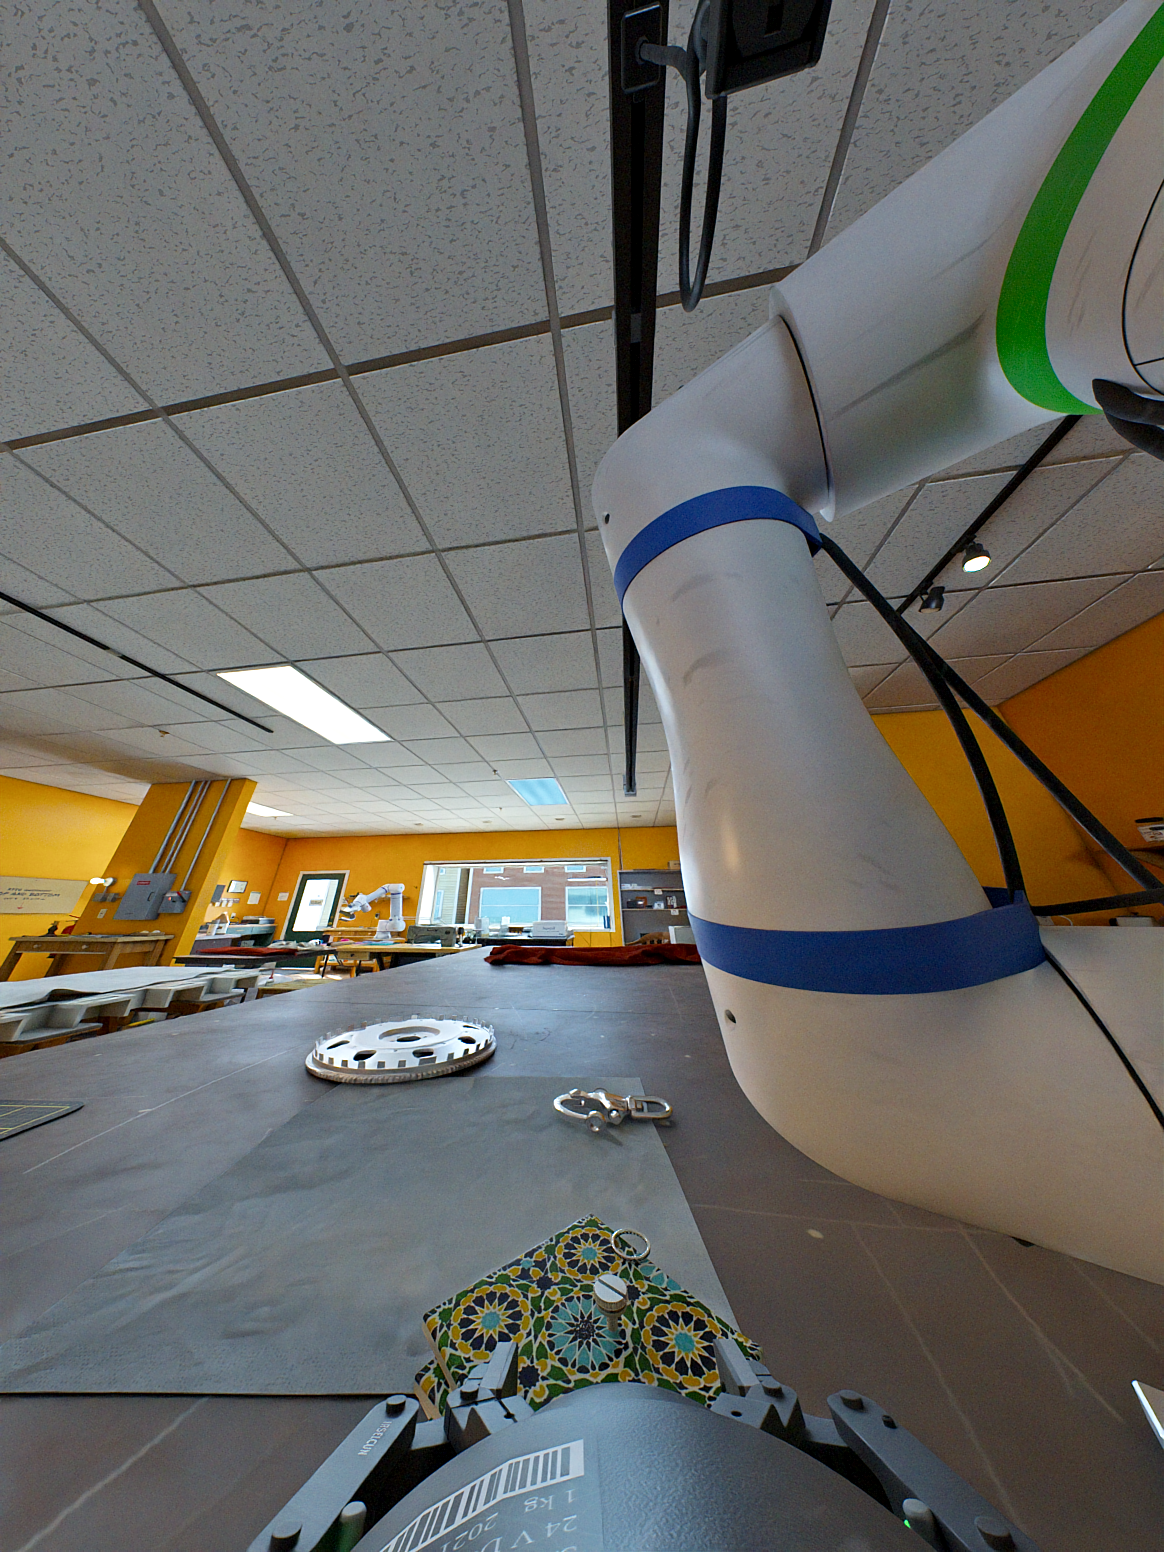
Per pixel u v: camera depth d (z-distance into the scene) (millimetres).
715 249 922
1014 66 723
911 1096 133
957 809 2666
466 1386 110
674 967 1682
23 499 1477
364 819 6498
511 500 1483
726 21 159
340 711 3031
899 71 727
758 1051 167
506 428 1263
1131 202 96
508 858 7174
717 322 1036
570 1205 310
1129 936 143
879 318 153
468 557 1720
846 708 175
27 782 4596
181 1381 193
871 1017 140
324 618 2075
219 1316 224
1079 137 111
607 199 857
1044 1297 236
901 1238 279
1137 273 98
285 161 814
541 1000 1045
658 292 986
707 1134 411
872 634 2195
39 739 3512
